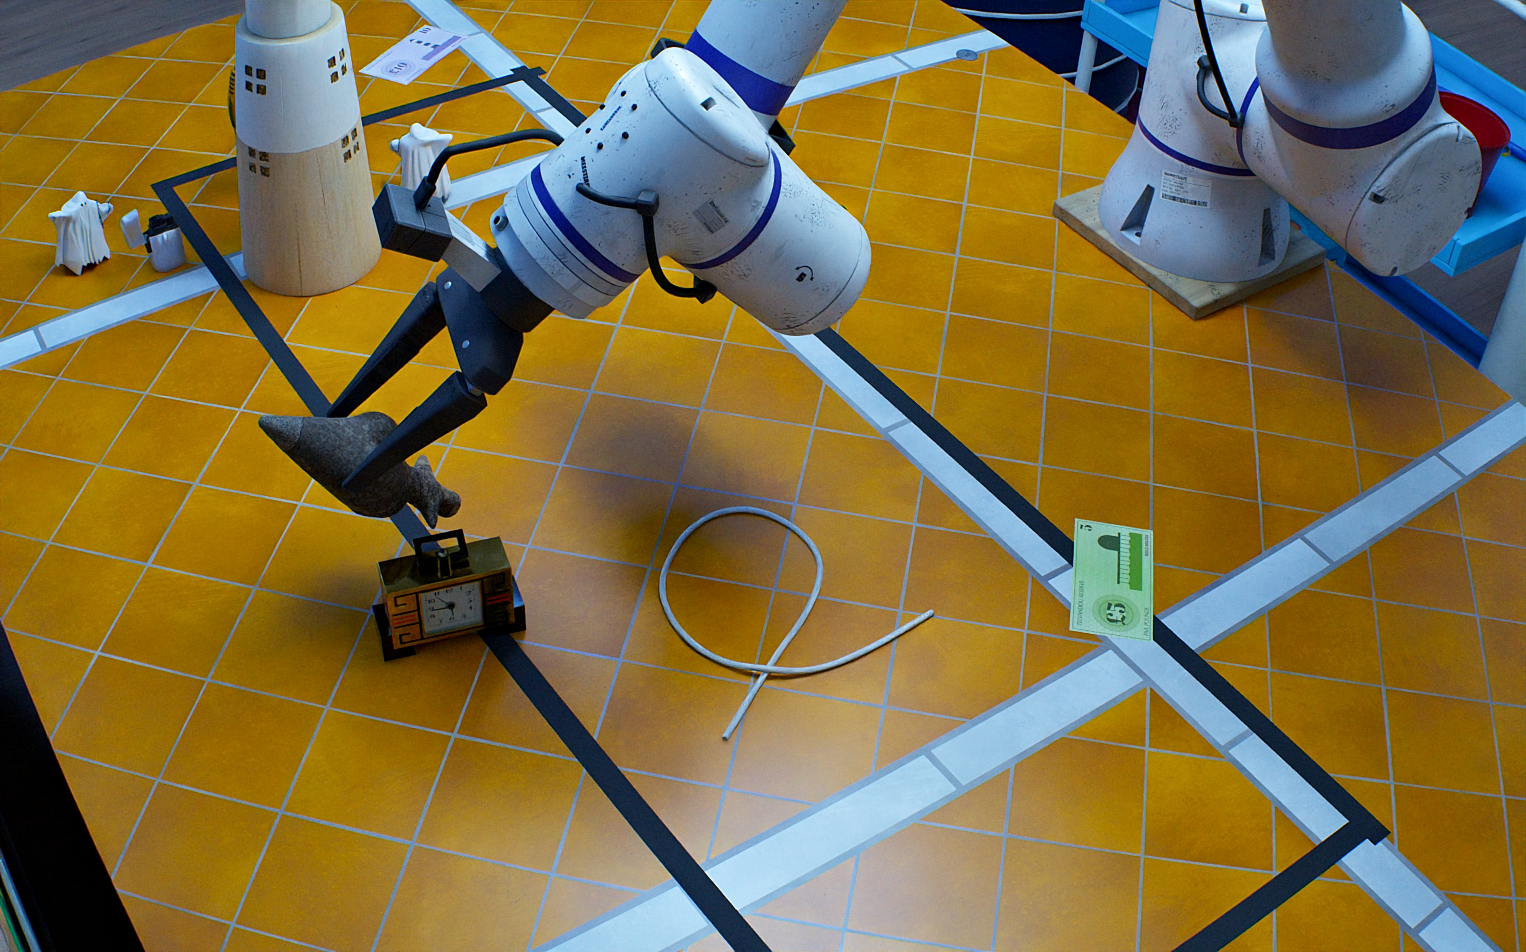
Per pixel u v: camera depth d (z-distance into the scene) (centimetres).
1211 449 141.8
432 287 114.8
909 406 143.2
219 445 133.8
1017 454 139.5
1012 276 158.9
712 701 117.5
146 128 171.2
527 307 108.5
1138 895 106.9
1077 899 106.5
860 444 139.1
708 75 105.3
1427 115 128.0
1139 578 129.2
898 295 155.3
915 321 152.4
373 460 111.8
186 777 108.5
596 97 179.5
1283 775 115.1
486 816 108.6
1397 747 117.5
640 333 148.4
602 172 102.8
